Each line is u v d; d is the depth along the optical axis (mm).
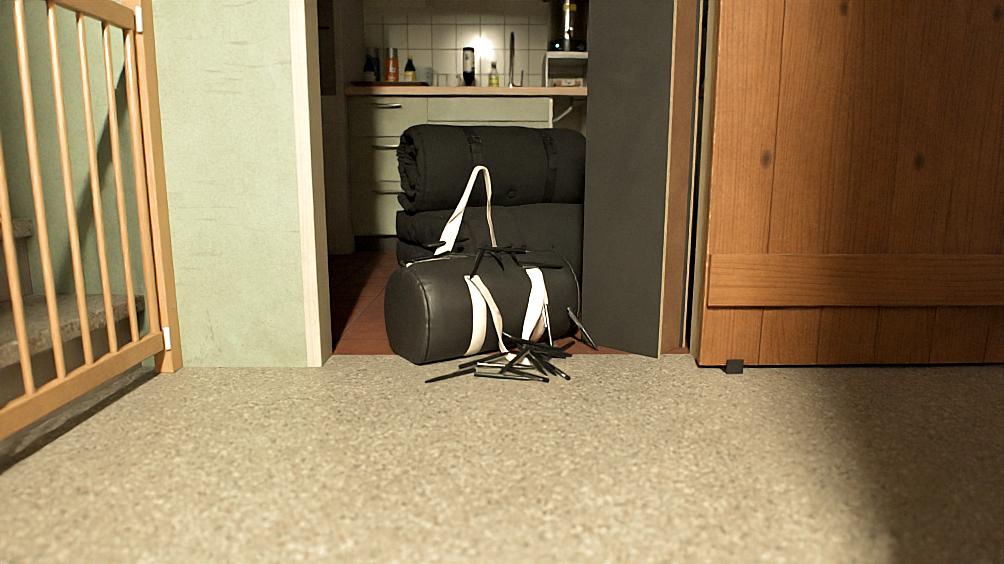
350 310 2109
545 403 1277
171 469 983
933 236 1433
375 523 840
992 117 1384
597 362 1549
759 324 1466
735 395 1321
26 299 1396
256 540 797
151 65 1347
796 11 1335
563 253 2260
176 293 1468
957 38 1350
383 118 3398
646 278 1568
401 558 763
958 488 920
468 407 1255
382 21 3837
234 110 1392
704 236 1506
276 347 1496
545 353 1548
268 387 1363
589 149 1628
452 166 2640
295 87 1381
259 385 1375
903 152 1396
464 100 3388
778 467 997
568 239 2272
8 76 1367
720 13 1335
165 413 1211
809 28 1342
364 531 821
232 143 1405
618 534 815
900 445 1072
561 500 901
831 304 1441
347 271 2908
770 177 1402
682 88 1517
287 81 1382
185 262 1454
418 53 3877
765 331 1470
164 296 1418
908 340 1480
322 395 1317
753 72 1358
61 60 1364
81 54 1138
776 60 1354
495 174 2723
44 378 1156
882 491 917
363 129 3407
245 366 1504
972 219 1427
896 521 836
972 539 789
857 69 1360
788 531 818
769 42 1347
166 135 1399
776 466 1001
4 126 1388
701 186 1526
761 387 1369
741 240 1428
